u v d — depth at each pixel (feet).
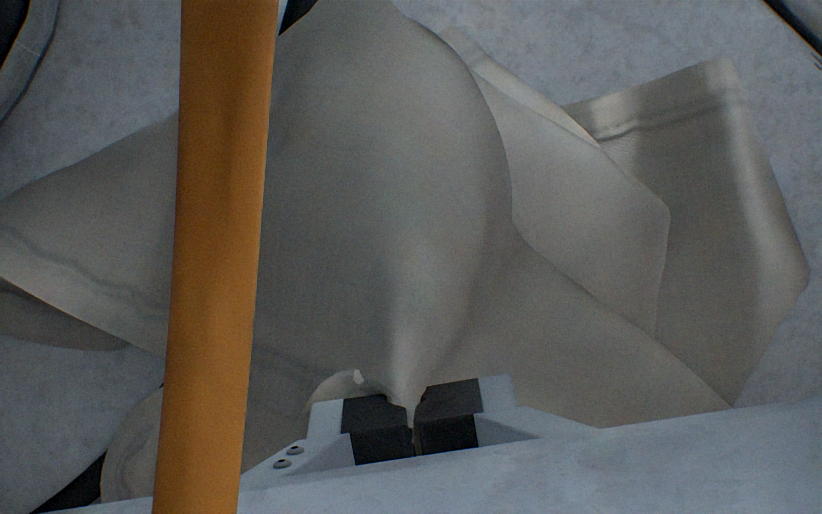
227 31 0.232
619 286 0.908
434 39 0.830
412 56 0.822
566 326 0.848
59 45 1.030
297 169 0.815
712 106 0.936
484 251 0.786
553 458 0.526
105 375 1.009
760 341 0.914
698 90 0.941
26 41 0.933
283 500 0.528
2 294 1.018
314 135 0.817
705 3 0.975
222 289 0.263
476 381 0.701
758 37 0.969
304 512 0.516
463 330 0.781
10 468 1.013
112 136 1.020
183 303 0.265
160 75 1.019
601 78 0.980
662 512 0.473
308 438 0.663
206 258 0.261
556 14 0.987
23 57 0.939
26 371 1.016
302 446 0.652
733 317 0.924
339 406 0.698
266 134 0.258
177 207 0.263
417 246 0.744
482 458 0.536
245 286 0.266
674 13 0.977
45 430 1.012
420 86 0.813
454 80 0.818
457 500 0.506
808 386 0.949
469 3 0.995
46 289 0.962
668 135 0.953
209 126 0.248
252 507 0.527
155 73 1.020
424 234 0.749
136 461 0.950
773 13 0.971
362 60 0.828
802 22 0.974
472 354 0.791
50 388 1.013
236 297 0.265
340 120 0.810
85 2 1.030
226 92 0.243
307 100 0.833
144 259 0.968
